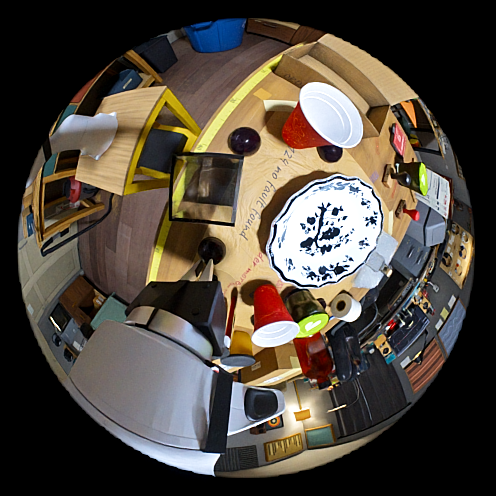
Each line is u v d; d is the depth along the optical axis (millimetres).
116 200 912
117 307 1228
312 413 1110
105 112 146
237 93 135
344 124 98
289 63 71
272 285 292
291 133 137
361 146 172
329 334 788
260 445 546
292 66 76
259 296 260
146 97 181
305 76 88
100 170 261
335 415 766
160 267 259
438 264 603
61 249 648
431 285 663
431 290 637
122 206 947
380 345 993
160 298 82
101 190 833
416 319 653
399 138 127
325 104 91
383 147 163
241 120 161
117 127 207
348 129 96
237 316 331
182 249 246
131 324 56
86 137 112
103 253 1119
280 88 130
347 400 856
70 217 478
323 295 324
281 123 164
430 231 489
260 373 359
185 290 105
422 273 670
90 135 123
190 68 430
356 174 199
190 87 563
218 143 176
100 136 165
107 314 1047
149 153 613
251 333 371
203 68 456
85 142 123
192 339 65
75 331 638
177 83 511
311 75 80
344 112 84
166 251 245
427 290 715
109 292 1376
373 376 823
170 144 612
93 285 1320
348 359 571
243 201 218
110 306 1157
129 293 1379
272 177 203
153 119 257
